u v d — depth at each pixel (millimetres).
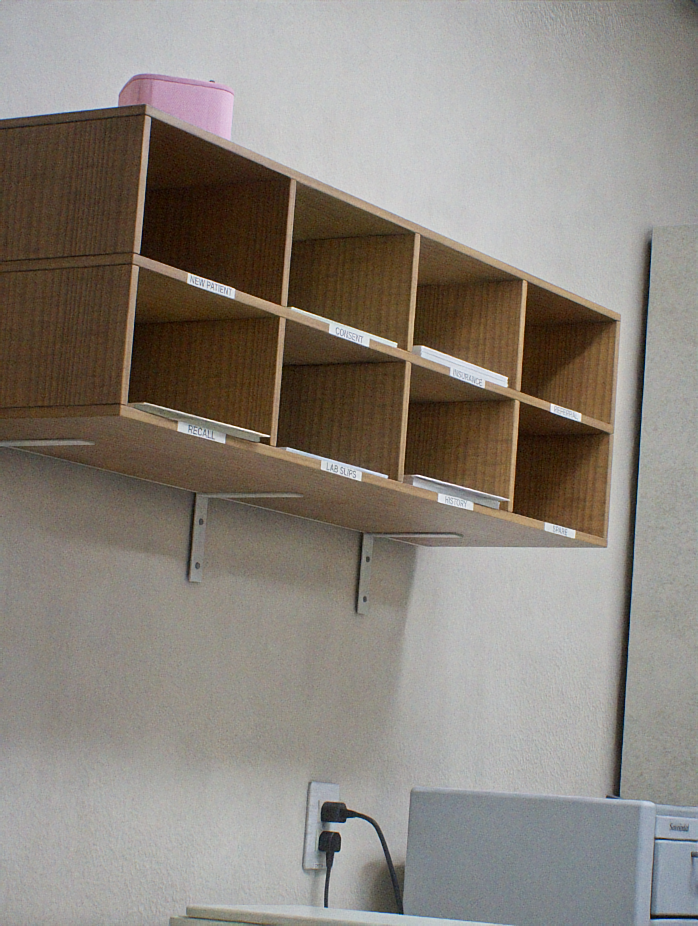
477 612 3789
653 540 4163
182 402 2882
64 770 2978
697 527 4125
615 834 3303
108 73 3057
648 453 4191
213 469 2953
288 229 2842
